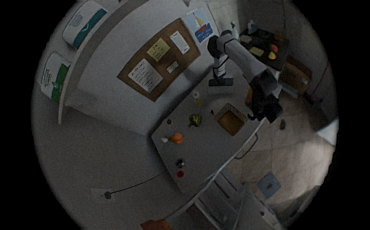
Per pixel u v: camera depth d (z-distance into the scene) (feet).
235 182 2.548
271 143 2.867
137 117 2.366
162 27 1.337
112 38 0.960
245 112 1.680
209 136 1.897
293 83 2.530
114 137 1.772
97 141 1.265
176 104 2.942
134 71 1.614
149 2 0.805
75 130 0.882
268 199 1.722
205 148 1.837
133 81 1.731
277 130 2.876
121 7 0.416
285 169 1.926
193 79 2.699
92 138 1.191
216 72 1.694
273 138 2.884
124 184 1.094
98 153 1.114
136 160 1.820
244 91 1.838
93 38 0.503
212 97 2.215
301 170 1.205
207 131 1.962
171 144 2.286
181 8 1.164
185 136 2.181
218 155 1.648
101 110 1.602
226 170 2.936
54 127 0.397
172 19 1.295
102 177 0.852
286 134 2.513
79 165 0.608
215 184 3.416
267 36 1.661
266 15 1.398
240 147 1.493
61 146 0.434
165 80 2.179
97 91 1.338
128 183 1.176
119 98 1.764
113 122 1.972
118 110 1.902
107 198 0.597
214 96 2.196
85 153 0.854
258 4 1.143
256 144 3.271
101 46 0.916
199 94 2.446
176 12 1.203
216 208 1.925
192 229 0.893
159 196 1.393
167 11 1.114
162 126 2.673
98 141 1.289
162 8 1.020
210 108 2.133
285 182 1.604
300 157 1.558
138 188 1.241
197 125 1.937
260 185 2.351
